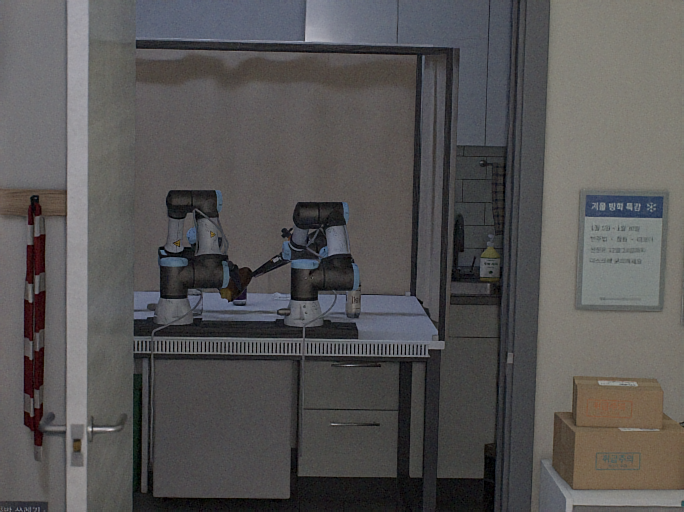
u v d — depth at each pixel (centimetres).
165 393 637.6
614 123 428.9
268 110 605.7
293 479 691.3
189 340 508.1
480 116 660.4
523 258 431.1
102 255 349.1
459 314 643.9
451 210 512.2
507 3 655.3
